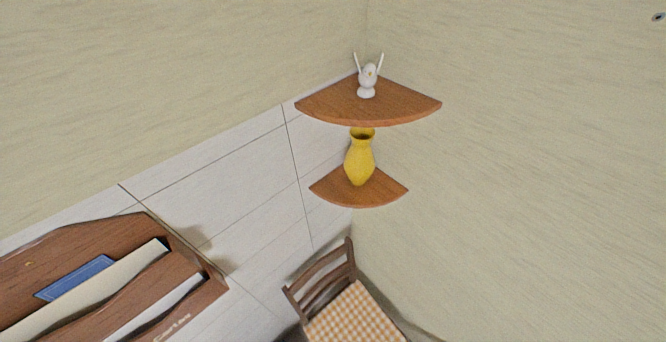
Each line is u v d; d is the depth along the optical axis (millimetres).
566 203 393
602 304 436
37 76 240
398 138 616
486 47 363
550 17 295
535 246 478
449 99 453
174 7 281
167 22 285
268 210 643
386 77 541
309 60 459
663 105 265
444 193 593
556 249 447
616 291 405
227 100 391
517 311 616
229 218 553
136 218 384
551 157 374
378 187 702
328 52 480
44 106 254
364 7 478
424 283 932
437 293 894
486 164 465
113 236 375
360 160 612
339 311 1248
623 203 336
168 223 445
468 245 626
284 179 614
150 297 440
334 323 1218
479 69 387
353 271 1236
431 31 413
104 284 395
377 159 736
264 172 547
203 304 577
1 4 204
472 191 525
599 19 267
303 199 738
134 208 384
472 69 395
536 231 459
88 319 374
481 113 421
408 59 475
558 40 301
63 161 291
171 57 307
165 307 536
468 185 525
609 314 435
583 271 430
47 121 262
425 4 397
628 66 269
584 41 284
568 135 343
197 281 565
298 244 903
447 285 810
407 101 471
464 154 491
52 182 295
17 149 259
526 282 543
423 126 534
